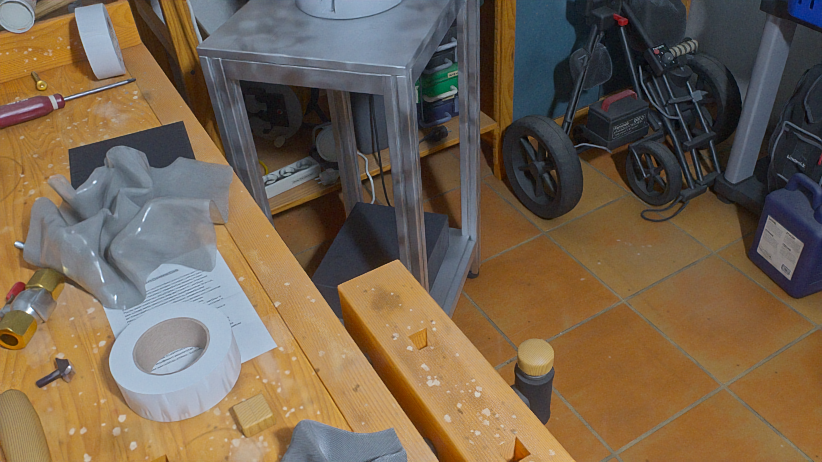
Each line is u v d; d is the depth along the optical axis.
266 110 1.964
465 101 1.605
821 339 1.727
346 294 0.721
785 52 1.839
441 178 2.309
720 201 2.138
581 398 1.642
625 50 2.107
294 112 1.965
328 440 0.564
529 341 0.653
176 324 0.658
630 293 1.878
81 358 0.678
